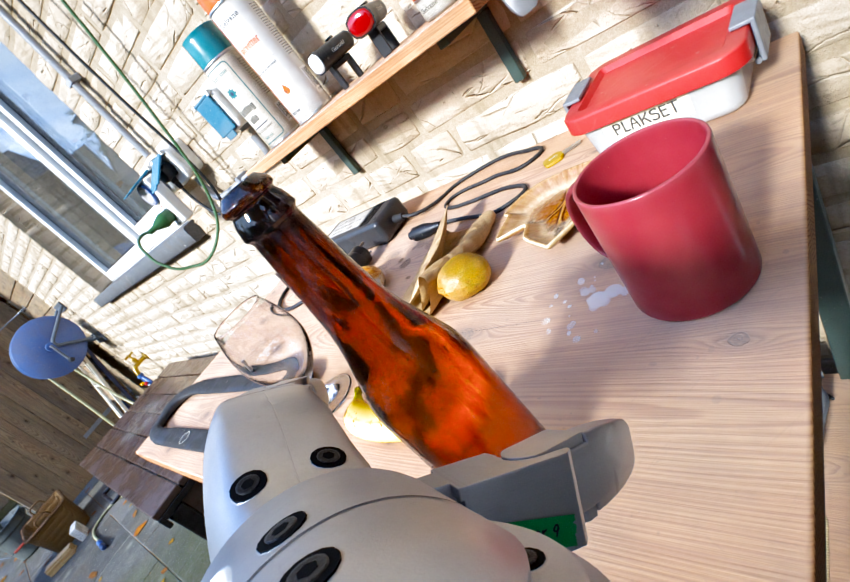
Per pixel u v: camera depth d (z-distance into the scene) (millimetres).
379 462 389
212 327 1995
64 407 3915
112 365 3773
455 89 706
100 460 1970
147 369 3271
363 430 394
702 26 473
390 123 803
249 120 788
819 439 221
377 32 587
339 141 886
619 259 293
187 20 829
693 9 510
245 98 763
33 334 2842
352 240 803
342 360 569
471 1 463
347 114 831
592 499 143
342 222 881
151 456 752
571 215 361
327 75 788
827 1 459
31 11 913
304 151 947
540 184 532
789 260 284
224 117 884
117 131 1195
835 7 459
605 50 578
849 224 600
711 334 282
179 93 986
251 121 788
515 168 651
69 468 3830
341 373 546
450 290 462
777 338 254
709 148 248
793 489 201
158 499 1304
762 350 255
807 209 306
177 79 953
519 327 402
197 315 1960
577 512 129
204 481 120
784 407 227
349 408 432
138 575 2341
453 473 132
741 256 275
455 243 600
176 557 2238
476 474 127
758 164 362
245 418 126
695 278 276
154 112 1070
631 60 527
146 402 2186
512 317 419
